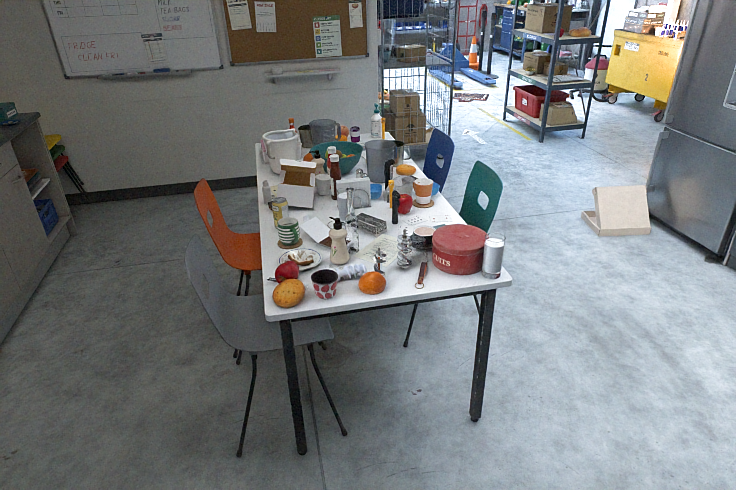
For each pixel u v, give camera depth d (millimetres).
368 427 2120
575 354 2472
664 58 5491
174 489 1893
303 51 3972
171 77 3879
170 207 4098
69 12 3534
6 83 3672
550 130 5215
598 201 3490
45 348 2616
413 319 2490
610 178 4380
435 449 2016
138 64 3778
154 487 1903
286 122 4226
